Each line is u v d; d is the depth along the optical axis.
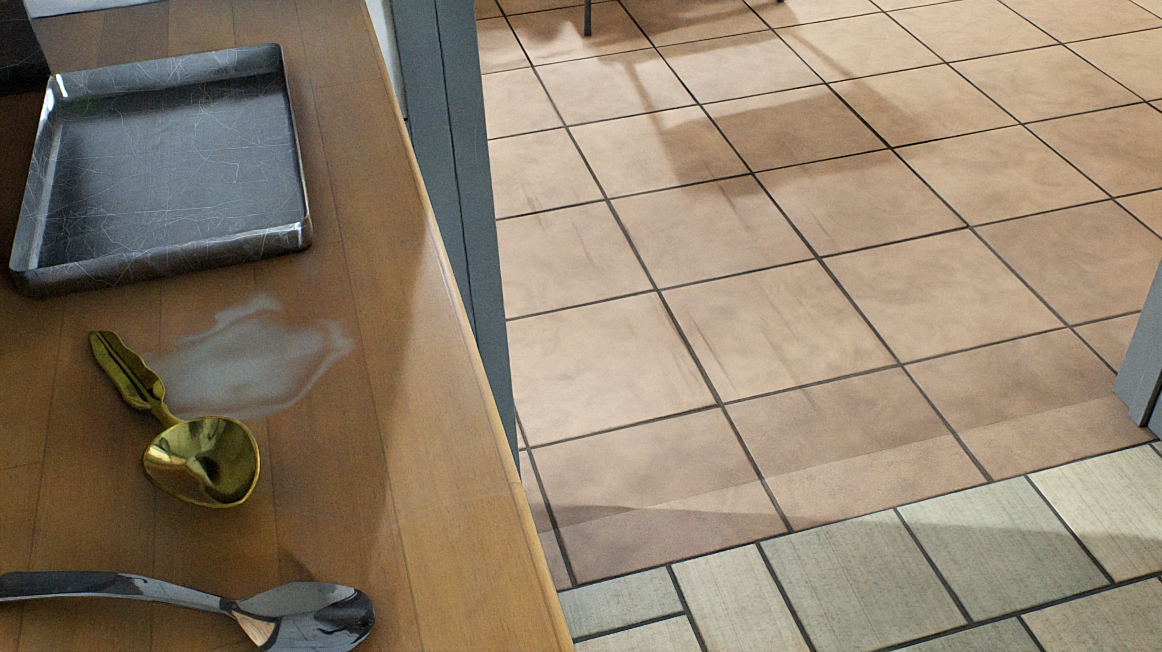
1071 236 2.012
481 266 0.950
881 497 1.542
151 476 0.380
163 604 0.347
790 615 1.392
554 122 2.400
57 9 0.738
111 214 0.540
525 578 0.363
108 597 0.348
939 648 1.349
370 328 0.467
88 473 0.406
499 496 0.391
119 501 0.395
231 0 0.745
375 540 0.377
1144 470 1.564
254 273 0.500
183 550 0.377
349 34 0.697
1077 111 2.368
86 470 0.407
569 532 1.510
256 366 0.449
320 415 0.426
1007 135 2.299
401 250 0.511
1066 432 1.627
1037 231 2.028
